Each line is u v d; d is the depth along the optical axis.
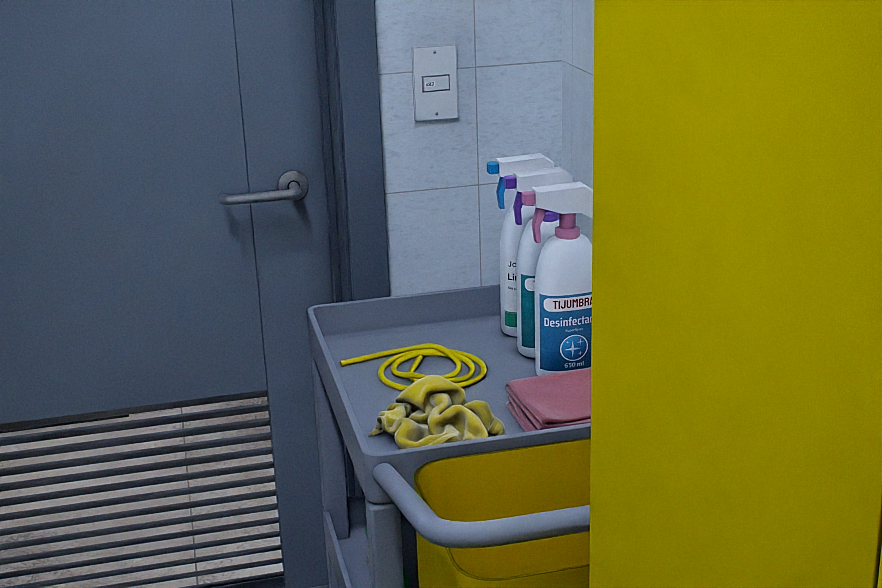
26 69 1.950
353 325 1.842
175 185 2.068
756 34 0.647
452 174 2.059
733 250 0.703
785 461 0.670
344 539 1.924
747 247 0.685
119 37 1.968
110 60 1.976
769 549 0.701
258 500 3.100
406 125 2.012
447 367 1.721
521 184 1.657
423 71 1.981
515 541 1.077
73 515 3.061
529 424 1.511
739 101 0.675
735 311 0.709
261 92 2.050
